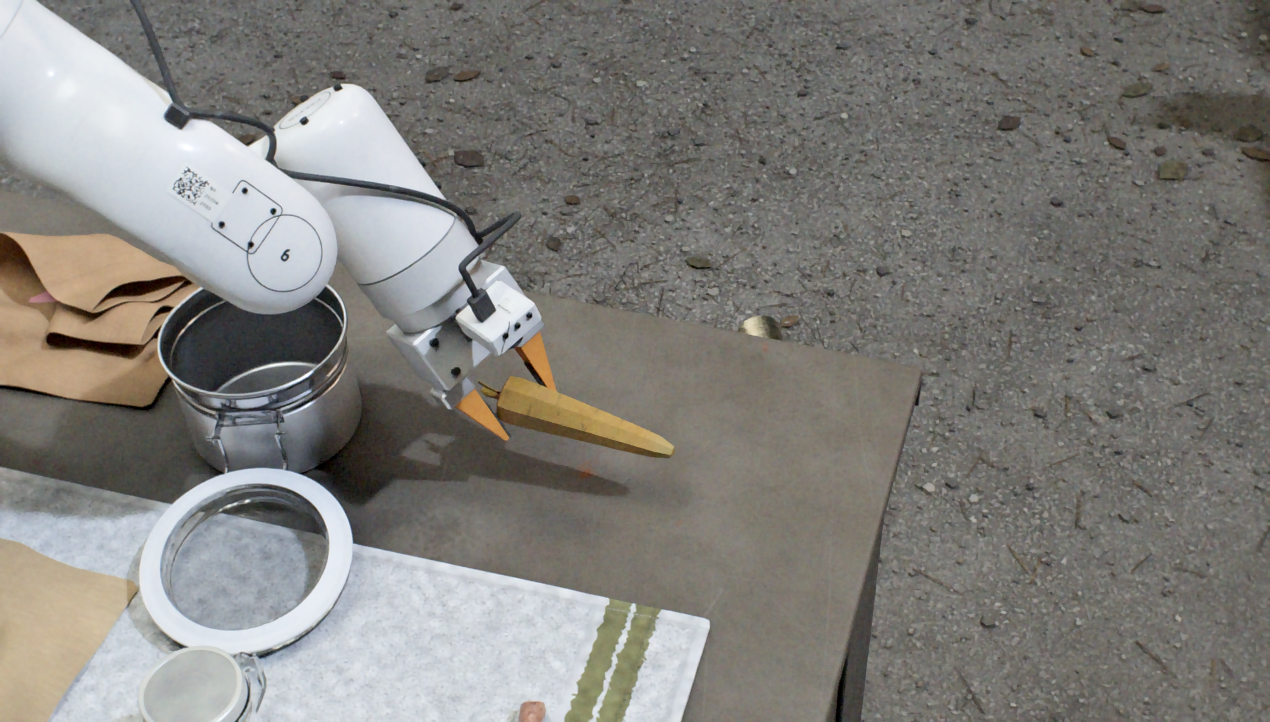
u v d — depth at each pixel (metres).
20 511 1.072
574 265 2.669
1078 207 2.727
